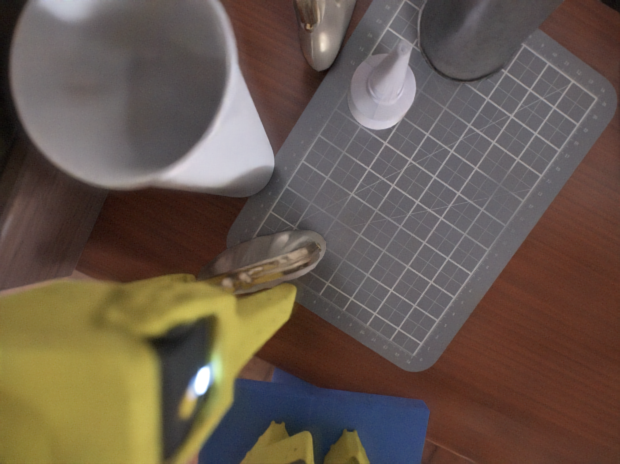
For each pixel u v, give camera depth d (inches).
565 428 8.39
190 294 2.53
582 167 7.68
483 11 5.42
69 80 3.87
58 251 6.37
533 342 8.14
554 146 7.48
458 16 5.86
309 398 6.69
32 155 4.90
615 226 7.83
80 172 3.27
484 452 8.45
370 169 7.51
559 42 7.37
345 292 7.82
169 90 5.38
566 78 7.32
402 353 8.00
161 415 2.07
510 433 8.40
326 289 7.81
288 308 4.40
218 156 3.80
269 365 37.83
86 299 2.18
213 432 6.75
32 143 4.88
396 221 7.65
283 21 7.29
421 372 8.20
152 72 4.86
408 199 7.59
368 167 7.51
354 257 7.73
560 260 7.92
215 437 6.77
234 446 6.79
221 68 4.90
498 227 7.68
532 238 7.85
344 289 7.81
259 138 5.18
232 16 7.27
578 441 8.43
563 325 8.09
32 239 5.62
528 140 7.46
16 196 4.97
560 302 8.03
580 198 7.76
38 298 2.12
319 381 8.21
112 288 2.58
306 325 8.05
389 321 7.91
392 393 8.26
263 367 37.85
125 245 7.81
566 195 7.75
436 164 7.51
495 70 7.20
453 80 7.23
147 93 5.09
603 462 8.50
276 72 7.41
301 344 8.10
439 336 7.95
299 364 8.16
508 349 8.15
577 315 8.07
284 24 7.30
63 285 2.44
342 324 7.91
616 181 7.72
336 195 7.57
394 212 7.62
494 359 8.18
